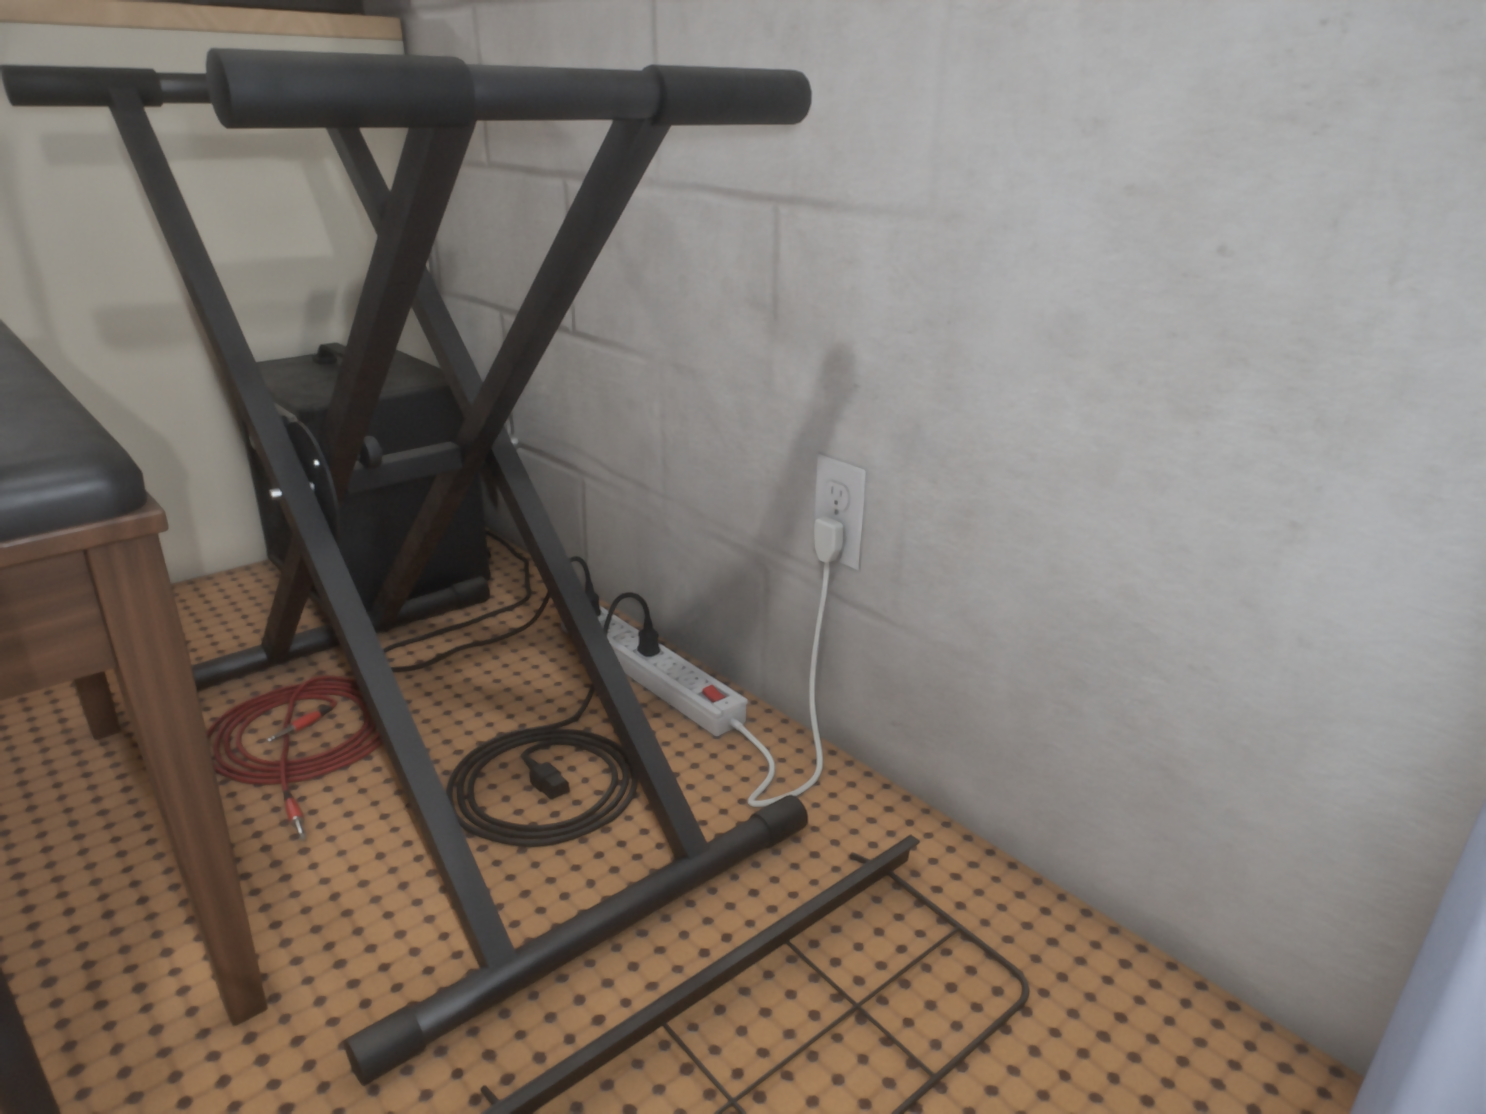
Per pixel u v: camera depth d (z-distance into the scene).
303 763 1.145
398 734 0.878
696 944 0.909
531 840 1.023
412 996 0.852
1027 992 0.858
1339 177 0.640
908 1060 0.802
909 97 0.867
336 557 0.917
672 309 1.200
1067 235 0.791
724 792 1.108
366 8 1.586
